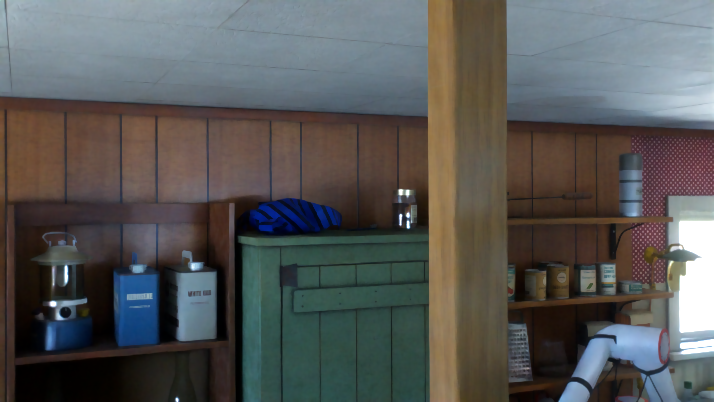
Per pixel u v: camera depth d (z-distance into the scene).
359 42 1.416
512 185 2.815
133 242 2.263
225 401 2.150
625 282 2.844
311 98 2.177
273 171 2.440
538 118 2.740
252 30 1.313
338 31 1.324
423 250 2.174
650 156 3.088
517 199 2.675
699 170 3.197
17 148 2.137
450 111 0.518
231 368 2.112
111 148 2.239
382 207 2.598
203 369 2.332
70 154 2.193
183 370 2.307
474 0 0.520
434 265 0.539
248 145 2.407
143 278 2.032
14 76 1.782
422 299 2.159
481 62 0.522
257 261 2.004
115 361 2.227
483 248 0.522
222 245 2.177
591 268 2.709
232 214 2.114
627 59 1.602
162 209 2.272
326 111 2.488
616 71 1.748
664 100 2.269
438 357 0.535
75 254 2.022
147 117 2.281
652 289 2.927
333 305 2.048
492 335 0.525
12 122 2.133
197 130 2.342
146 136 2.280
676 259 2.910
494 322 0.525
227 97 2.148
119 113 2.238
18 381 2.123
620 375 2.731
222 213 2.176
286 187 2.458
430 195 0.544
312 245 2.037
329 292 2.043
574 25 1.289
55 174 2.177
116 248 2.244
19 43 1.414
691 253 2.890
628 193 2.837
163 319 2.298
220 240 2.199
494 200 0.526
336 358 2.064
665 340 2.500
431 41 0.542
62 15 1.207
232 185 2.386
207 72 1.734
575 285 2.734
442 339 0.529
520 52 1.521
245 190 2.403
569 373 2.746
